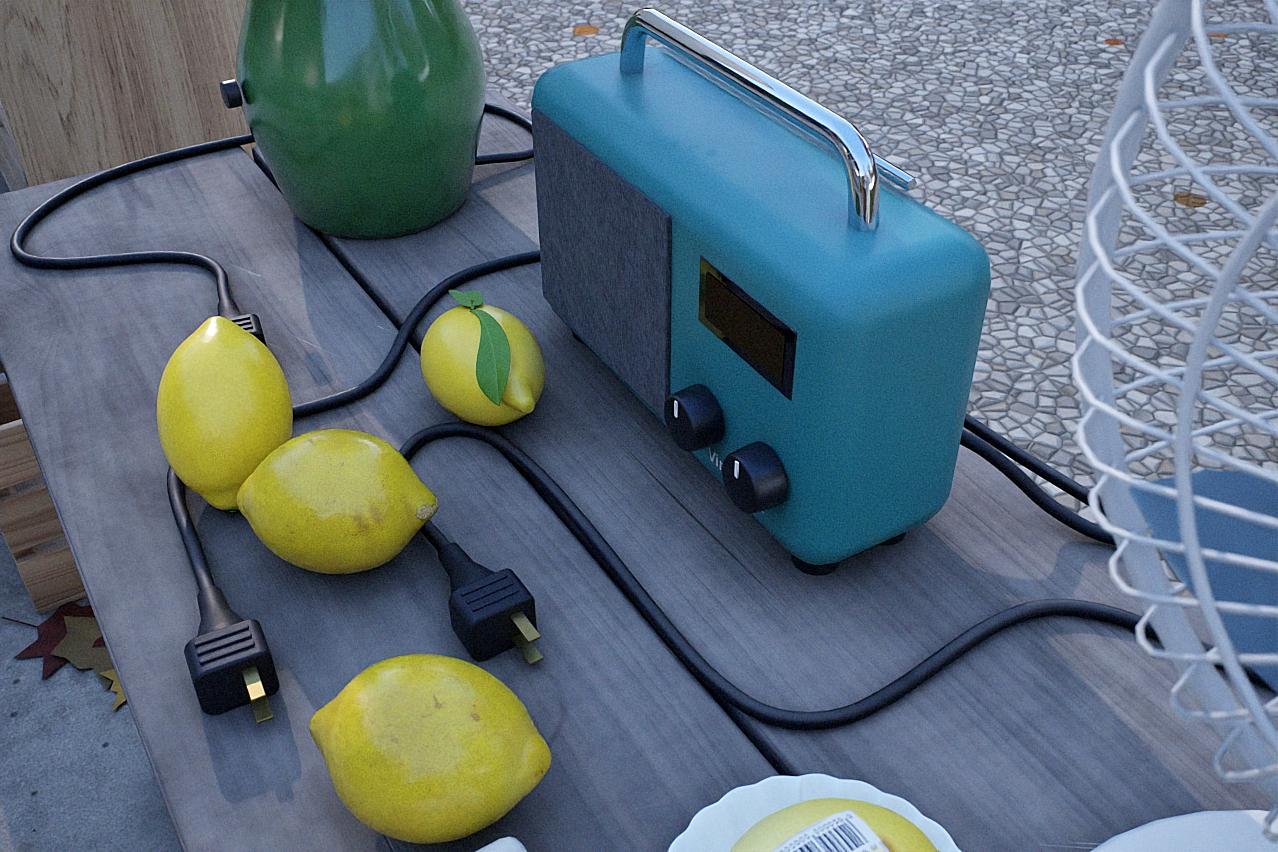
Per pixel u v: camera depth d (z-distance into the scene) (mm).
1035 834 433
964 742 465
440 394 597
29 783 959
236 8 1280
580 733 469
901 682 480
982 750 462
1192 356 209
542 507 572
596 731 470
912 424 484
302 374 658
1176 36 228
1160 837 413
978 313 470
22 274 743
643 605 515
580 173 571
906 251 453
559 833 435
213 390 540
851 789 425
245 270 745
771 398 485
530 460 589
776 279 458
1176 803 443
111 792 952
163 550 551
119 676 495
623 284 568
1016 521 563
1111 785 449
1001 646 503
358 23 687
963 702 480
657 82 578
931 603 522
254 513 511
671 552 548
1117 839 415
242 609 522
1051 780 451
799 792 426
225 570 541
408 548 551
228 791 450
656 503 574
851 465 480
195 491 559
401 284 731
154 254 749
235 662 466
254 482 514
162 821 932
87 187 828
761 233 469
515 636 500
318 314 706
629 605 523
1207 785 449
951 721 473
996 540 553
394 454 522
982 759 459
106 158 1289
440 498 578
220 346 550
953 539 554
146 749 467
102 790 954
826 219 470
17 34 1183
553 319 700
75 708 1018
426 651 503
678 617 517
